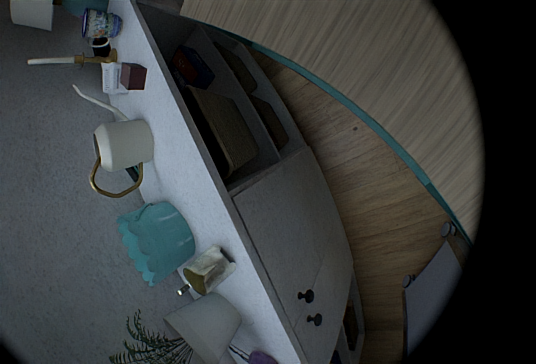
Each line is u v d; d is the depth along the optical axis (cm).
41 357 16.9
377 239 59.7
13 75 37.1
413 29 11.9
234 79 55.1
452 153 12.1
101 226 44.6
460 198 11.4
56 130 44.8
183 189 34.9
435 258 32.4
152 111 36.7
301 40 25.9
